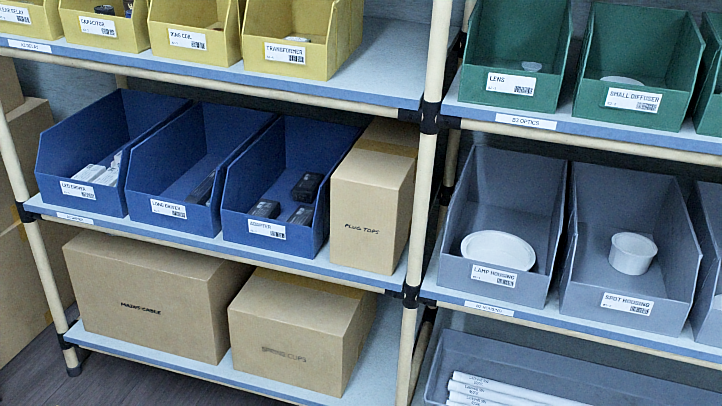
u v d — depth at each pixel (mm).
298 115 1578
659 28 1046
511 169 1364
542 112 946
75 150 1439
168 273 1388
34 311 1765
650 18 1042
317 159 1499
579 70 947
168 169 1426
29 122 1646
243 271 1550
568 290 1091
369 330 1623
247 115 1492
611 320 1100
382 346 1586
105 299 1503
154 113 1570
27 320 1745
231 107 1494
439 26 912
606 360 1577
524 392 1440
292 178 1498
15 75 1627
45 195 1357
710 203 1277
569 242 1148
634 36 1064
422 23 1342
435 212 1607
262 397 1633
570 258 1100
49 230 1759
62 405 1593
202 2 1211
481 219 1374
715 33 916
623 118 914
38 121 1678
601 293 1074
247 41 1025
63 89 1757
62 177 1317
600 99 911
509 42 1128
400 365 1299
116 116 1564
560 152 1426
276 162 1471
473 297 1153
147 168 1345
